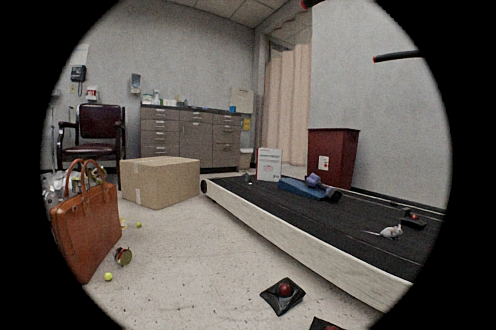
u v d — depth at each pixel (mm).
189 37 2548
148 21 2223
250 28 3037
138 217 1100
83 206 562
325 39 1877
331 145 1530
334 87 1842
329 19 1799
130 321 416
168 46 2422
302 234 668
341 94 1779
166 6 2299
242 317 483
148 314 458
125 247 777
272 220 808
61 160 1315
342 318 464
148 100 2235
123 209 1200
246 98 3066
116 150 1538
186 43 2541
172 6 2341
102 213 692
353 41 1606
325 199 1086
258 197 1068
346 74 1712
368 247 560
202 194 1641
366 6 1412
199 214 1208
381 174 1484
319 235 648
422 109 1176
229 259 759
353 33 1592
